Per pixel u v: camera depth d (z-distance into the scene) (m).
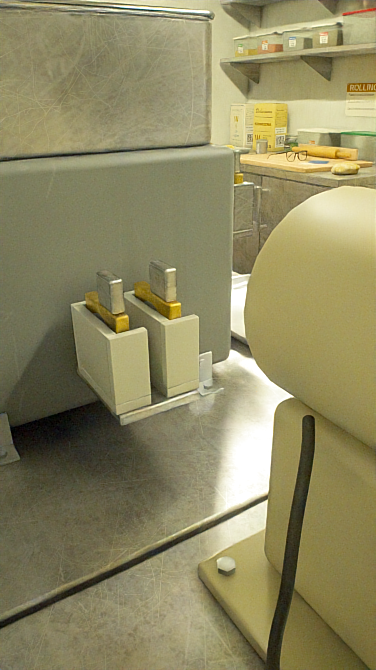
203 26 0.471
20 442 0.511
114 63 0.440
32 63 0.406
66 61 0.419
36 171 0.426
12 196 0.422
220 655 0.310
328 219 0.261
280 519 0.325
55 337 0.490
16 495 0.442
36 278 0.459
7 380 0.480
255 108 3.195
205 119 0.508
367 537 0.257
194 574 0.366
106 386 0.434
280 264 0.268
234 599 0.331
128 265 0.504
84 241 0.471
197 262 0.547
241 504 0.431
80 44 0.420
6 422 0.491
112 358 0.407
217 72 3.318
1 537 0.398
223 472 0.467
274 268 0.271
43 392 0.505
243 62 3.228
